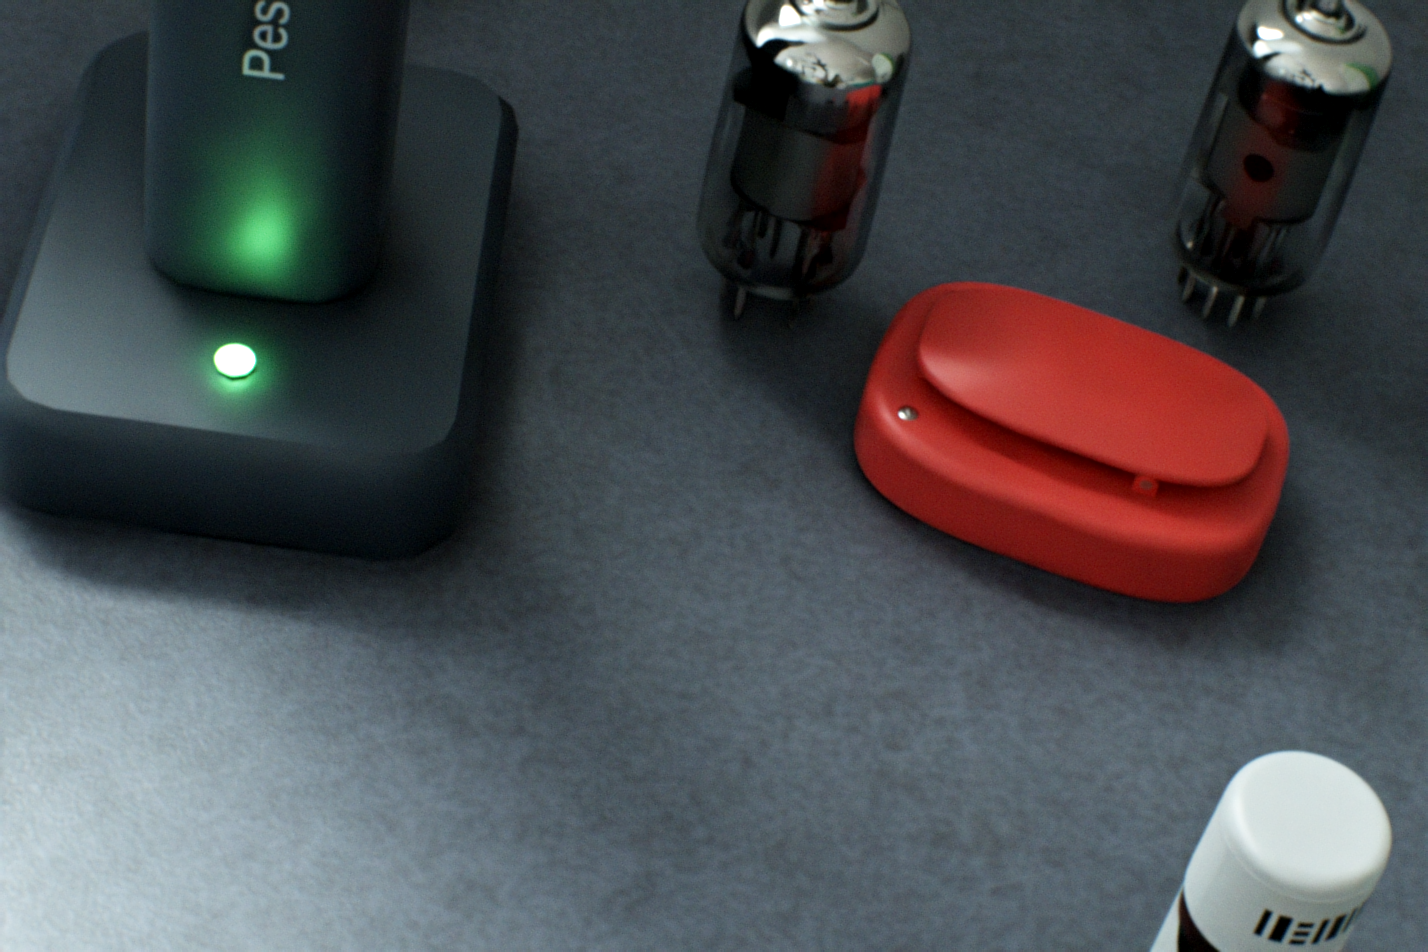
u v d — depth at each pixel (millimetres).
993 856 309
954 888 305
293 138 308
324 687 311
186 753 301
